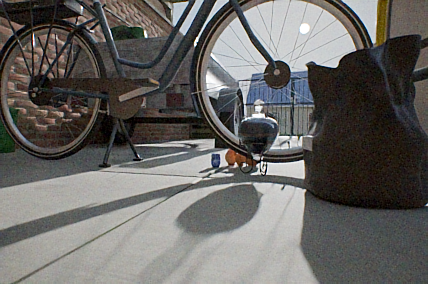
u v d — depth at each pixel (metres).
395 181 0.567
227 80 3.208
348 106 0.603
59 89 1.391
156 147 2.580
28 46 2.232
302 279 0.301
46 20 1.410
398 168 0.568
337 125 0.611
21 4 1.377
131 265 0.328
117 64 1.281
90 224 0.469
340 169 0.602
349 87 0.607
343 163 0.596
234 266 0.329
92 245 0.383
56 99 1.390
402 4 1.122
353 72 0.588
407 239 0.419
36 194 0.674
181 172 1.060
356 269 0.323
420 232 0.451
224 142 1.150
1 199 0.622
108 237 0.412
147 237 0.414
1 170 1.046
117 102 1.238
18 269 0.317
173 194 0.713
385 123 0.565
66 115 2.642
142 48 2.134
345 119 0.602
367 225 0.478
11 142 1.805
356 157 0.580
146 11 4.067
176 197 0.662
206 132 5.812
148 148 2.424
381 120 0.563
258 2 1.101
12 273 0.309
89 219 0.495
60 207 0.567
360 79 0.585
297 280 0.299
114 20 3.329
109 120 2.975
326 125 0.636
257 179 0.921
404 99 0.577
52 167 1.150
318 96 0.681
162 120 3.048
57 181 0.848
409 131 0.563
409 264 0.341
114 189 0.747
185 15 1.188
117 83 1.235
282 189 0.772
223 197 0.667
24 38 1.432
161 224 0.472
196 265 0.330
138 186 0.790
